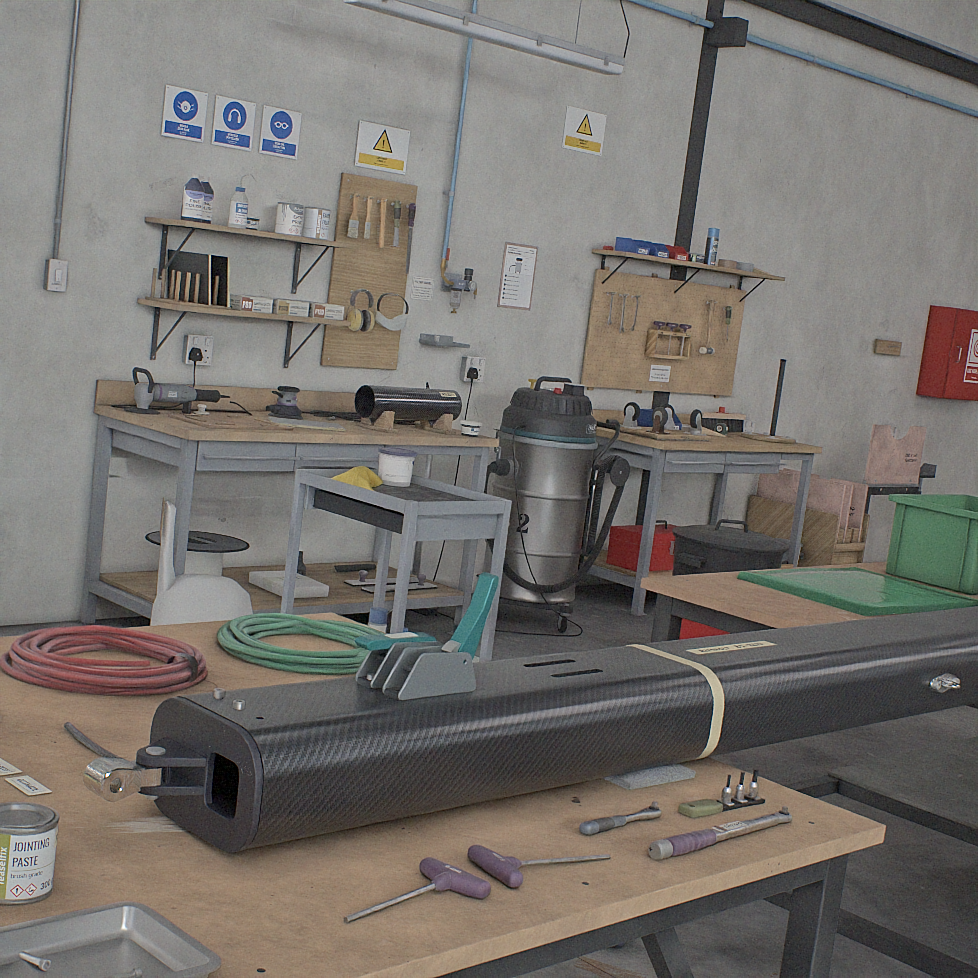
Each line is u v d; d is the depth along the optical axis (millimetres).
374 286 7092
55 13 5825
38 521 6158
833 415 9904
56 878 1585
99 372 6226
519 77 7508
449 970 1536
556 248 7896
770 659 2334
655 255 8073
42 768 1902
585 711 2005
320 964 1465
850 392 9990
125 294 6243
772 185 9035
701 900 1875
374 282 7088
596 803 2031
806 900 2090
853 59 9359
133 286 6261
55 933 1420
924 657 2596
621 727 2052
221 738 1684
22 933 1397
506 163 7551
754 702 2257
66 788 1844
